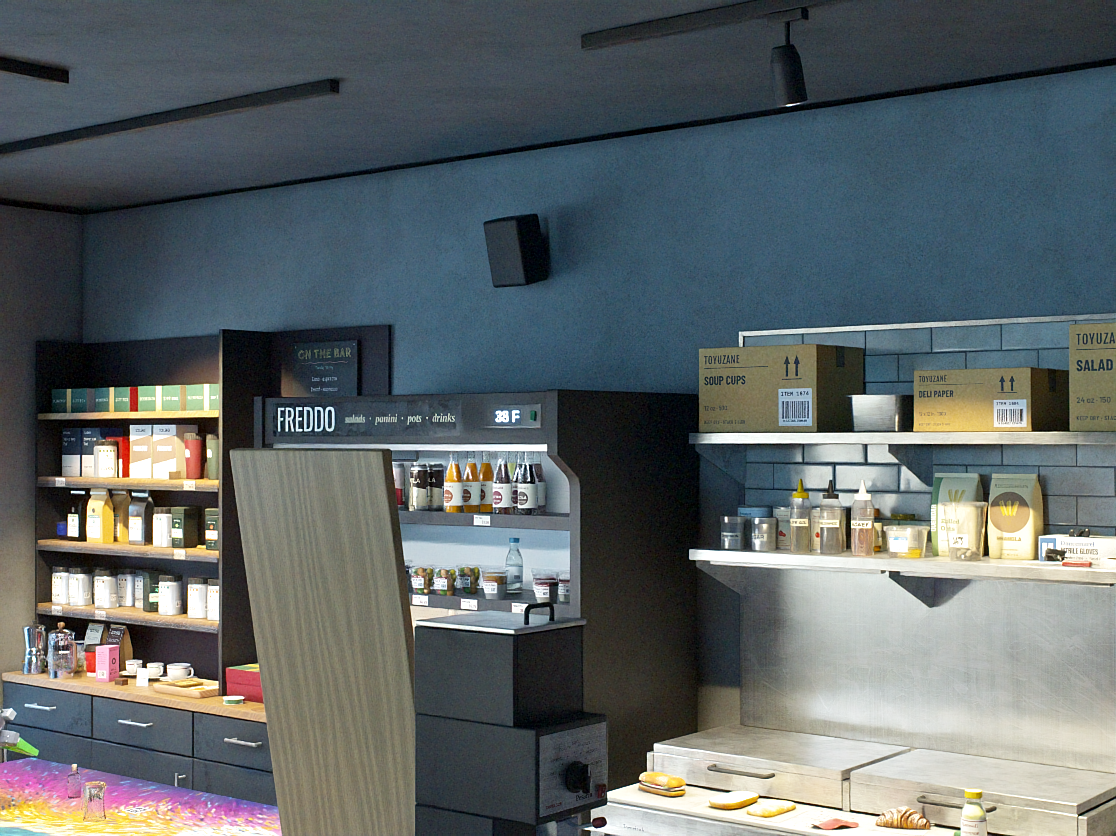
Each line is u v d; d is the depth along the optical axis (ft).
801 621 15.460
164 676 20.916
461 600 15.945
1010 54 13.260
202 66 13.631
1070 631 13.828
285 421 16.707
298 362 19.762
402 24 12.251
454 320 18.307
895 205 14.904
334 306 19.528
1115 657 13.587
